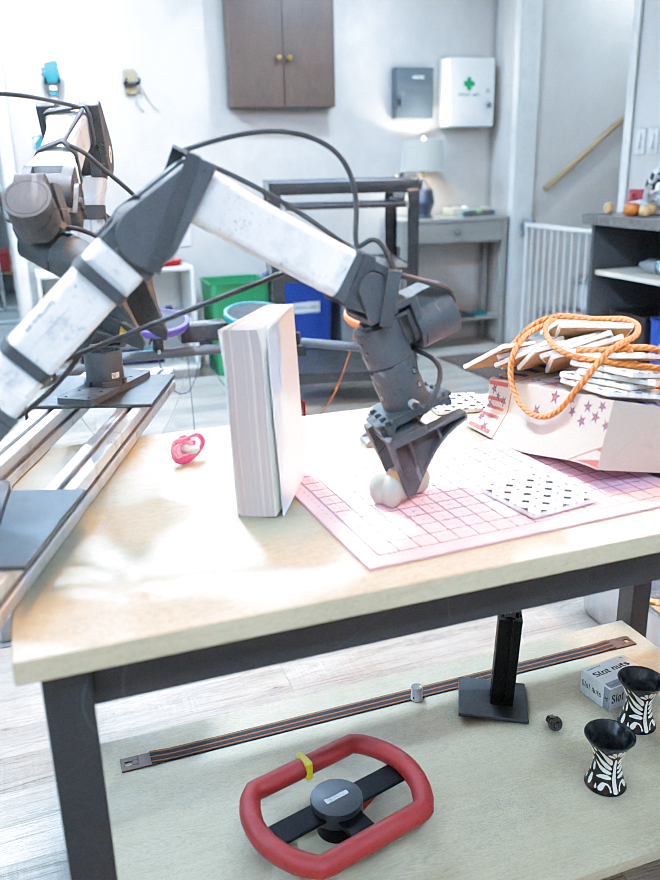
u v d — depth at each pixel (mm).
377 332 963
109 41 4358
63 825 813
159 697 1896
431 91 4952
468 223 5046
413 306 969
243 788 1306
